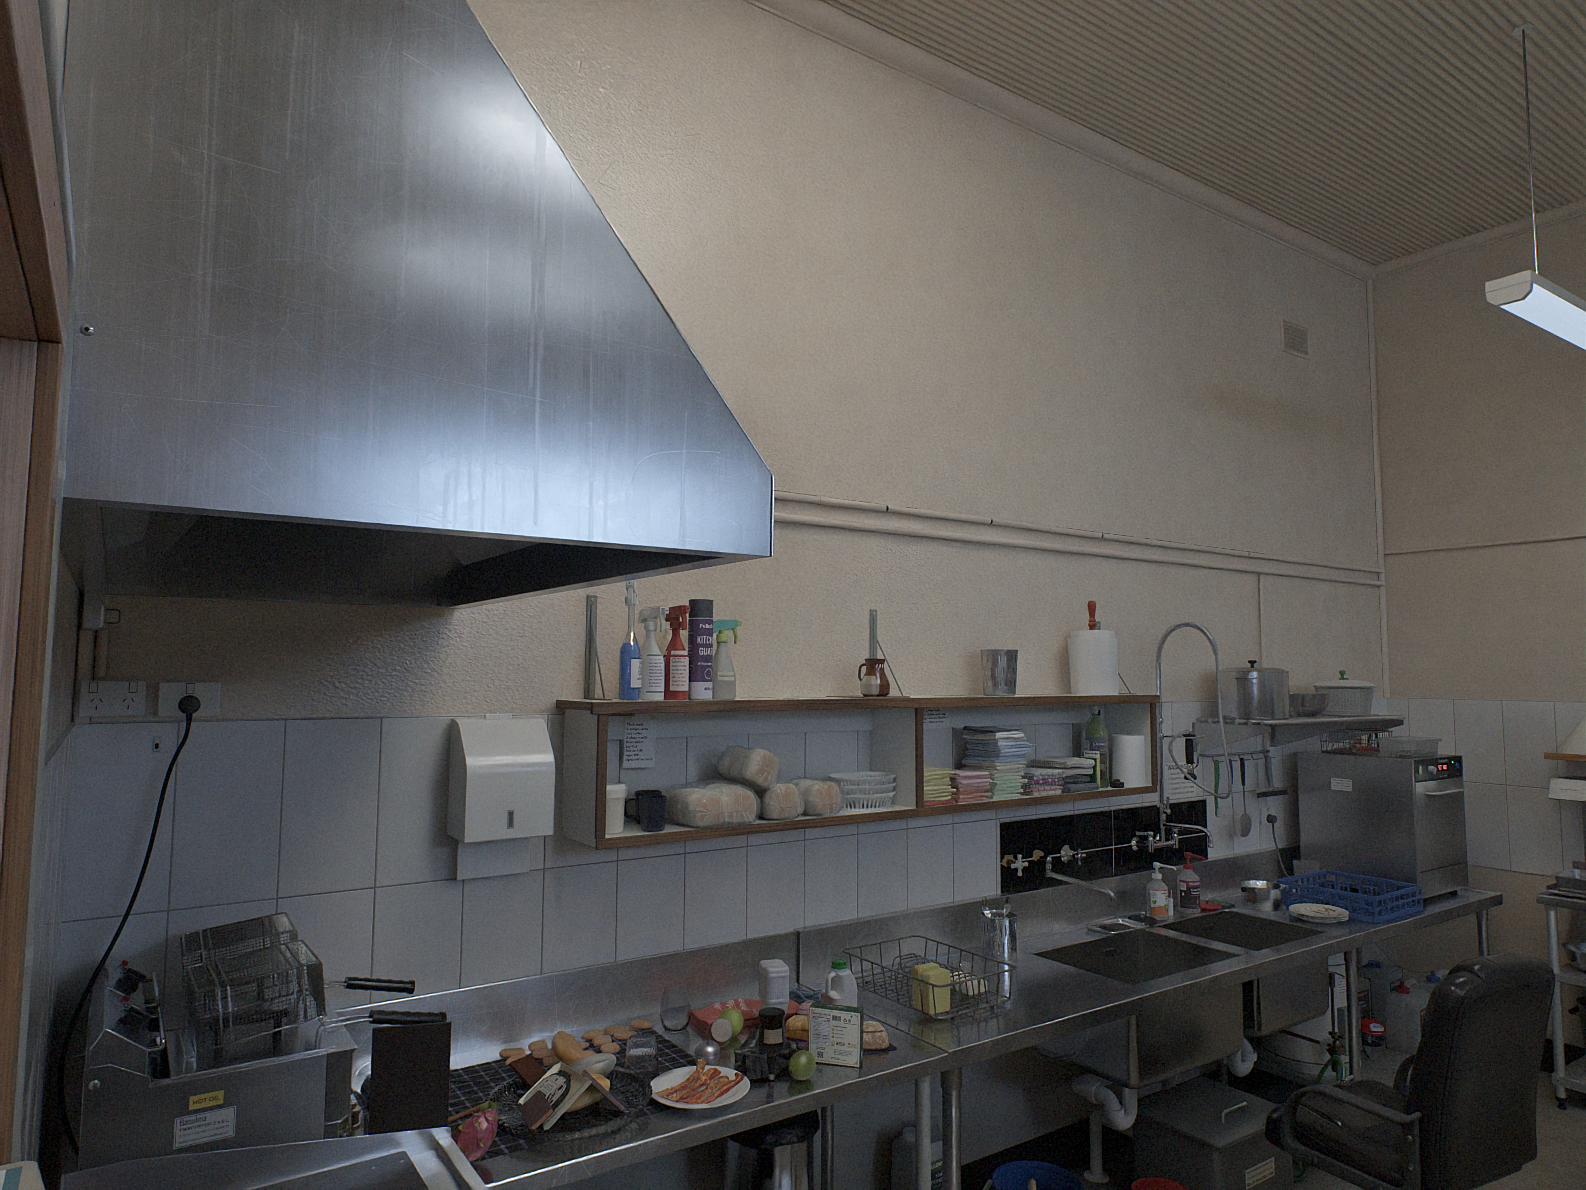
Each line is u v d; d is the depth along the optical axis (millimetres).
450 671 2564
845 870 3227
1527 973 2703
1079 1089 3437
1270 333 4913
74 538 1213
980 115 3828
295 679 2359
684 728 2908
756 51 3243
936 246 3649
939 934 3383
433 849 2505
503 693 2638
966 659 3602
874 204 3491
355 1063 2341
